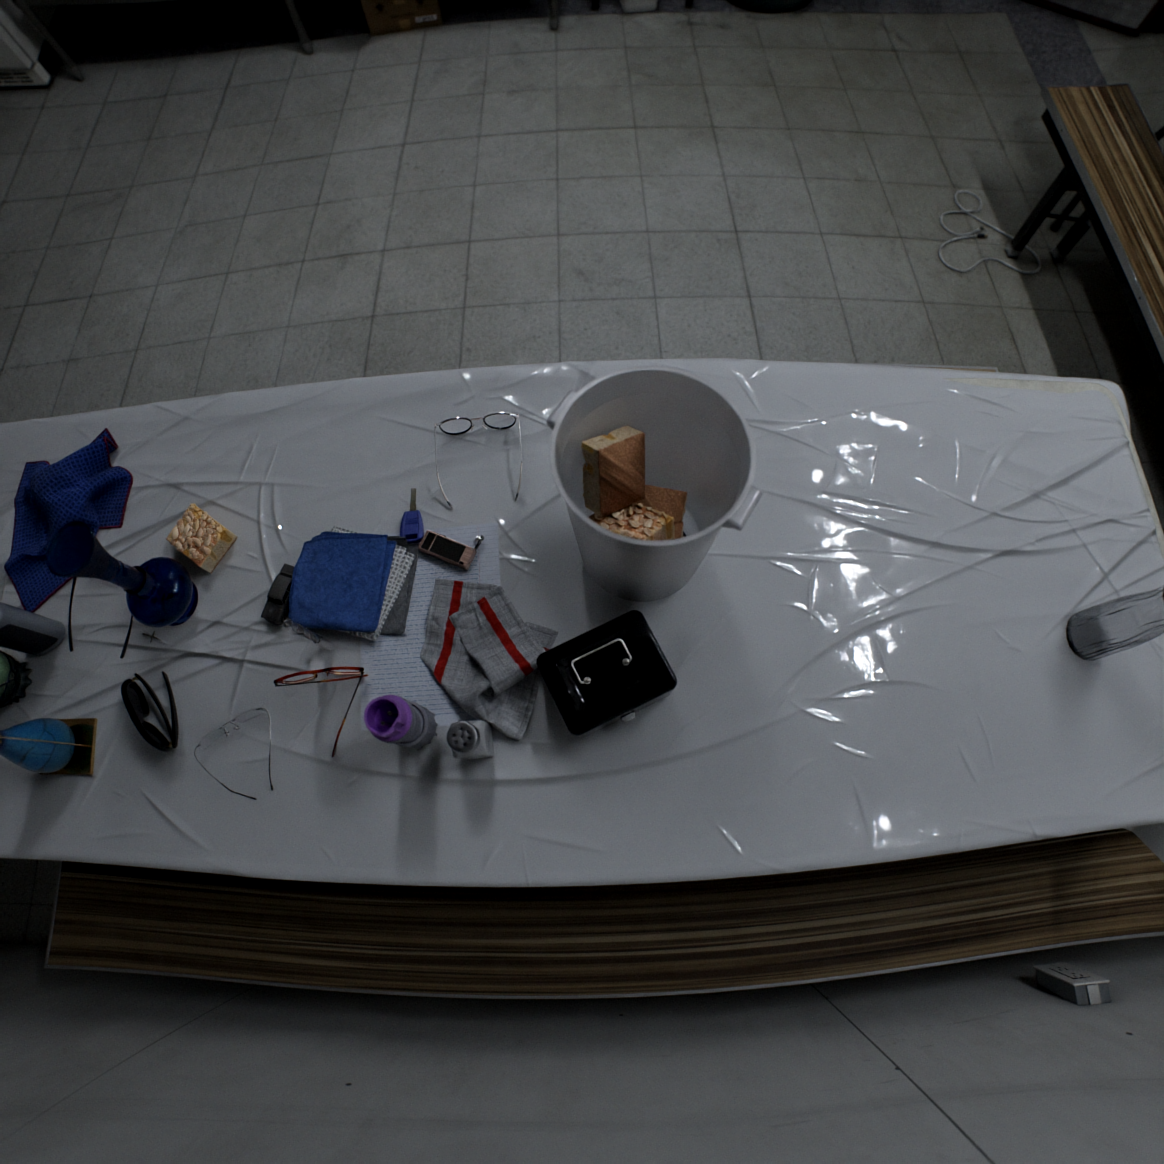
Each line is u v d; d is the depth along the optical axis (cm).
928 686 89.5
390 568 94.7
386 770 88.0
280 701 91.3
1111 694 87.9
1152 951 115.5
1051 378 105.9
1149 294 148.1
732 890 109.6
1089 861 107.5
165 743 88.7
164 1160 64.3
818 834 83.4
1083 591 92.9
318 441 104.1
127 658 93.7
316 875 82.5
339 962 106.7
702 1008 116.3
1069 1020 89.8
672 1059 92.8
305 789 87.4
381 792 87.2
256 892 110.6
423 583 96.1
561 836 84.6
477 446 102.7
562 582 95.7
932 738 87.3
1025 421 102.3
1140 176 161.6
